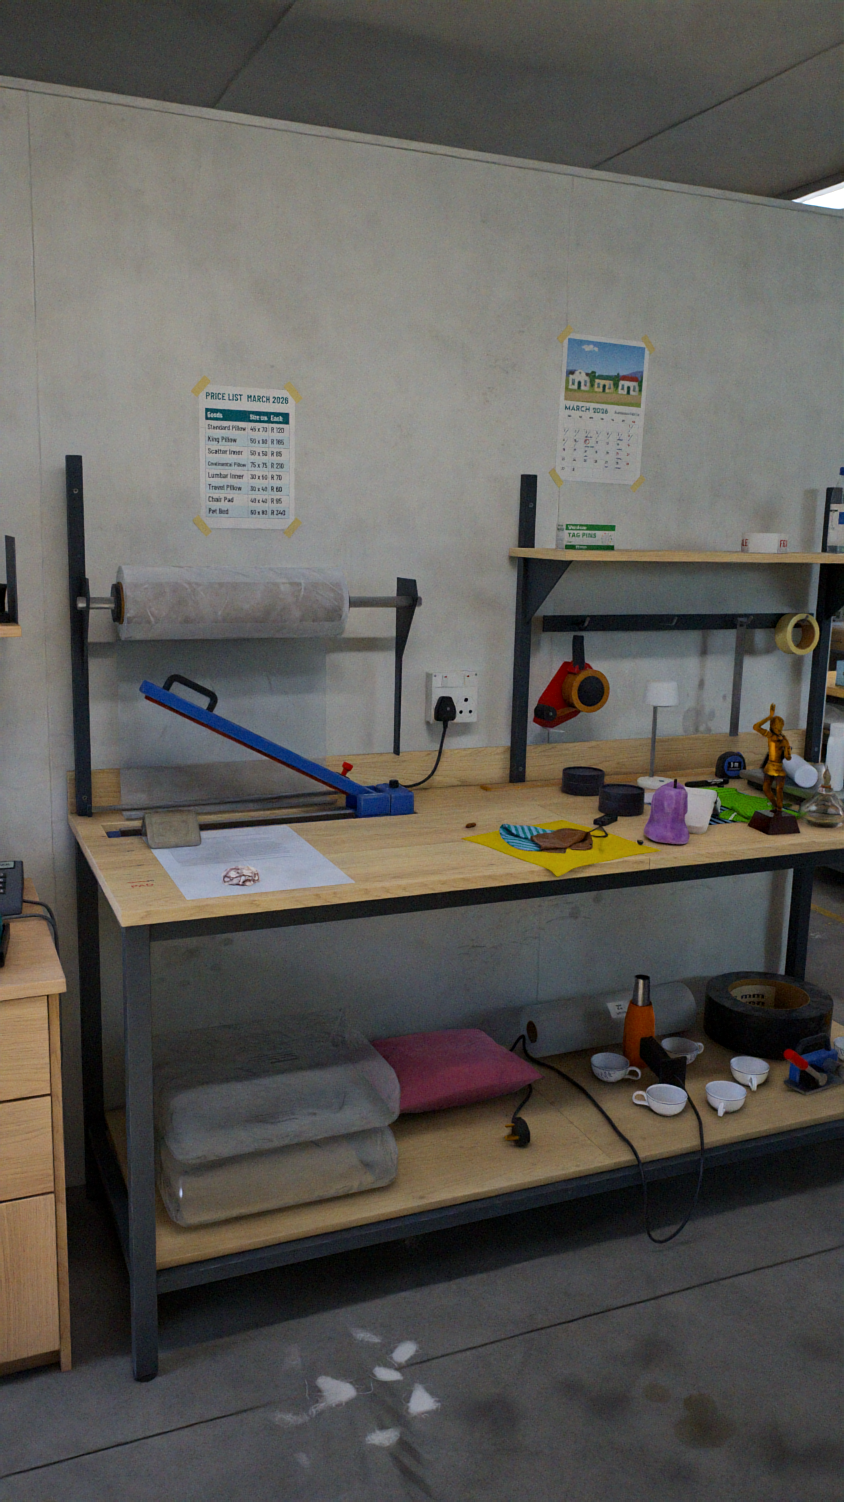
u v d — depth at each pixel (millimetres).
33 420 2383
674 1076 2771
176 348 2466
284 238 2512
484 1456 1950
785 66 2905
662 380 2929
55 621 2469
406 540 2741
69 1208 2618
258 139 2455
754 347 3016
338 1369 2142
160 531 2520
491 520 2816
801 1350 2221
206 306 2474
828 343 3103
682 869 2372
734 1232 2588
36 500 2412
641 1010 2866
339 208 2545
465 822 2523
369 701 2777
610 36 2752
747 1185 2775
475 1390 2098
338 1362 2160
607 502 2930
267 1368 2140
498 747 2894
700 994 3328
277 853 2255
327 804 2653
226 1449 1952
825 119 3272
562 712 2867
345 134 2518
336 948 2858
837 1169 2854
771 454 3095
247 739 2454
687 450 2993
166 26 2755
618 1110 2686
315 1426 2006
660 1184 2771
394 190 2585
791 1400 2092
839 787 2709
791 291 3030
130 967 1953
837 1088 2818
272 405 2563
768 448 3088
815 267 3045
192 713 2398
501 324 2737
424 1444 1973
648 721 3094
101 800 2537
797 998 3144
